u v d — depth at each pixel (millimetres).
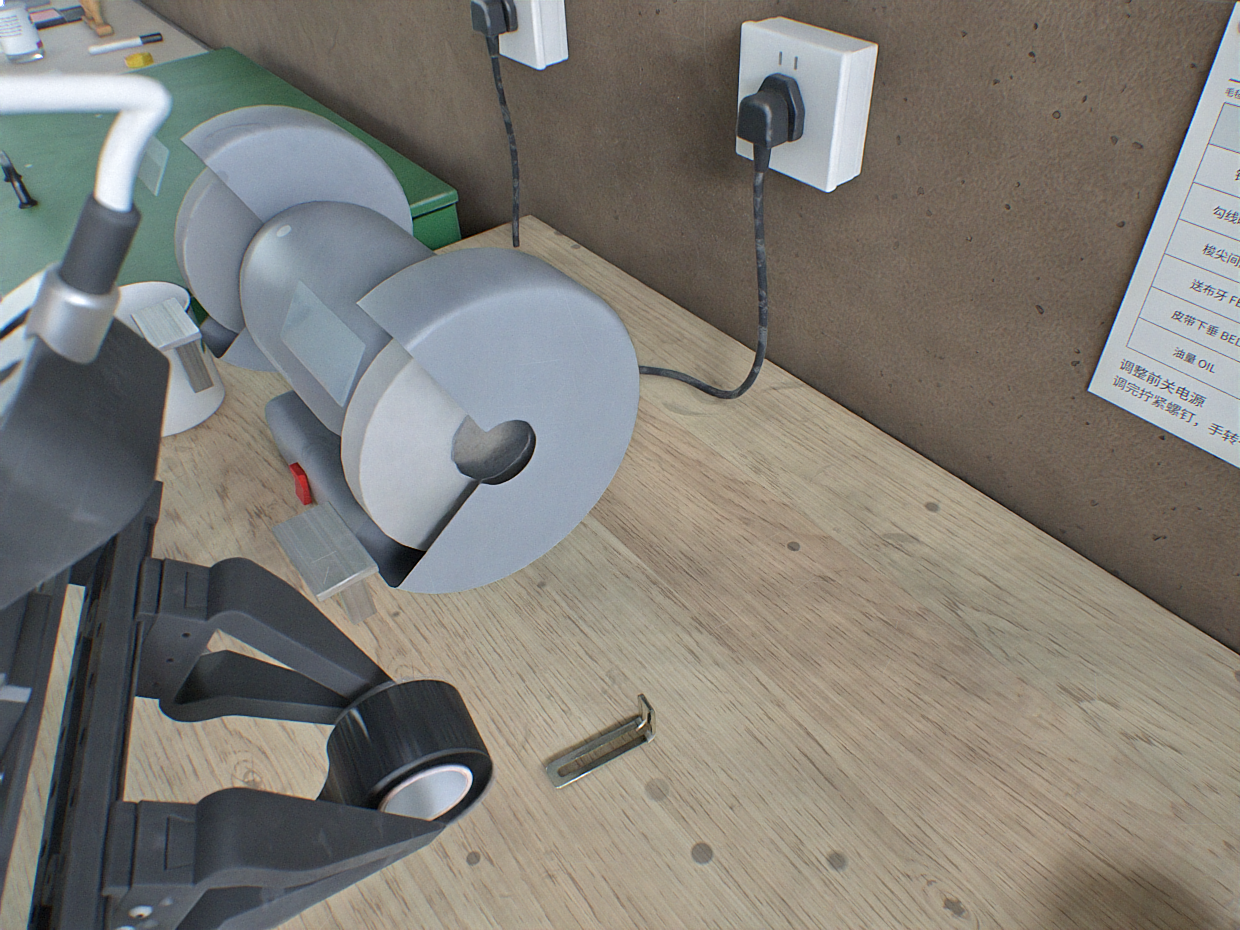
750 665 502
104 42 1723
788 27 540
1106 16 406
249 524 603
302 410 605
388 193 642
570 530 529
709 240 722
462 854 427
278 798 202
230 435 676
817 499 600
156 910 184
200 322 858
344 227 522
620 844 428
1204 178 402
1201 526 484
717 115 648
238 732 482
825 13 532
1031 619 518
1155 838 418
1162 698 474
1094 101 428
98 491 133
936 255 548
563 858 424
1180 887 400
